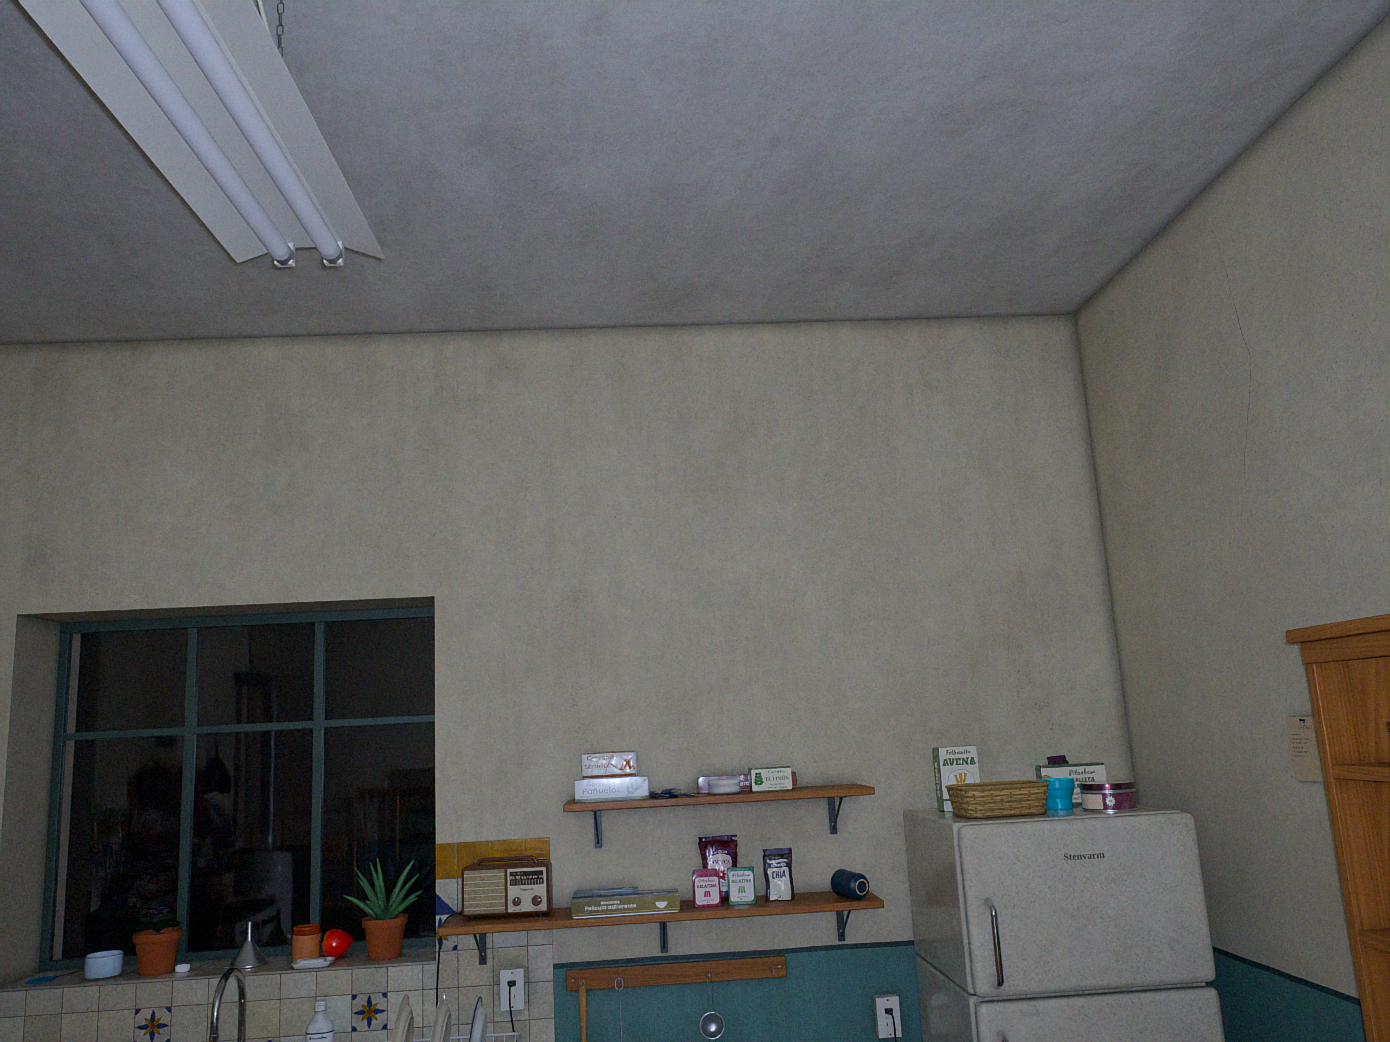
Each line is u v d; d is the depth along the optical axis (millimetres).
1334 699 1927
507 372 3602
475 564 3469
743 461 3586
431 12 2039
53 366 3522
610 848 3318
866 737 3428
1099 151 2672
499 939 3246
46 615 3416
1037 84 2375
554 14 2063
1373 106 2247
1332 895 2482
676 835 3336
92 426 3490
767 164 2651
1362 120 2281
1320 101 2413
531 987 3224
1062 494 3624
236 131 1637
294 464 3501
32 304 3232
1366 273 2288
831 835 3361
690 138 2517
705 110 2407
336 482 3497
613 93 2326
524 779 3344
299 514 3470
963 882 2698
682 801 3124
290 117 1585
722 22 2112
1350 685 1934
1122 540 3460
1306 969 2590
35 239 2835
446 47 2143
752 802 3368
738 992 3255
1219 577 2902
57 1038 3127
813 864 3341
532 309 3465
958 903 2747
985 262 3288
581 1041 3157
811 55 2230
